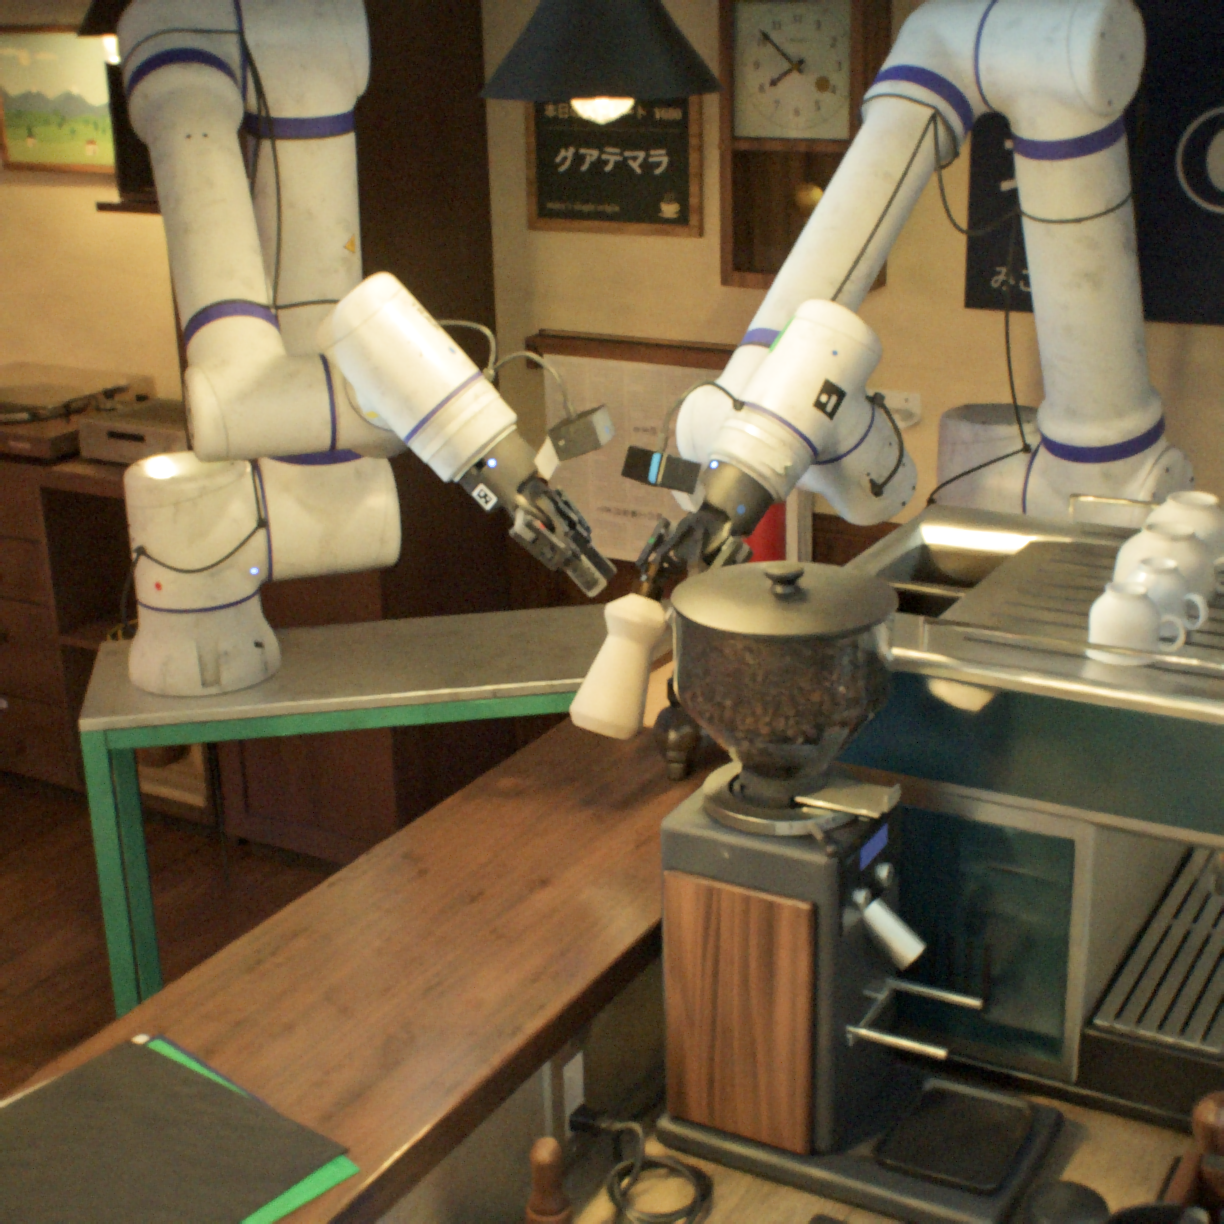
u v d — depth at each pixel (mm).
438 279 3621
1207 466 3195
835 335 1870
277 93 2218
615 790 1894
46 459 4013
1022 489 2508
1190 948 1706
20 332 4503
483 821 1833
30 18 4194
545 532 1790
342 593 3664
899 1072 1637
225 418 1853
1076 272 2266
